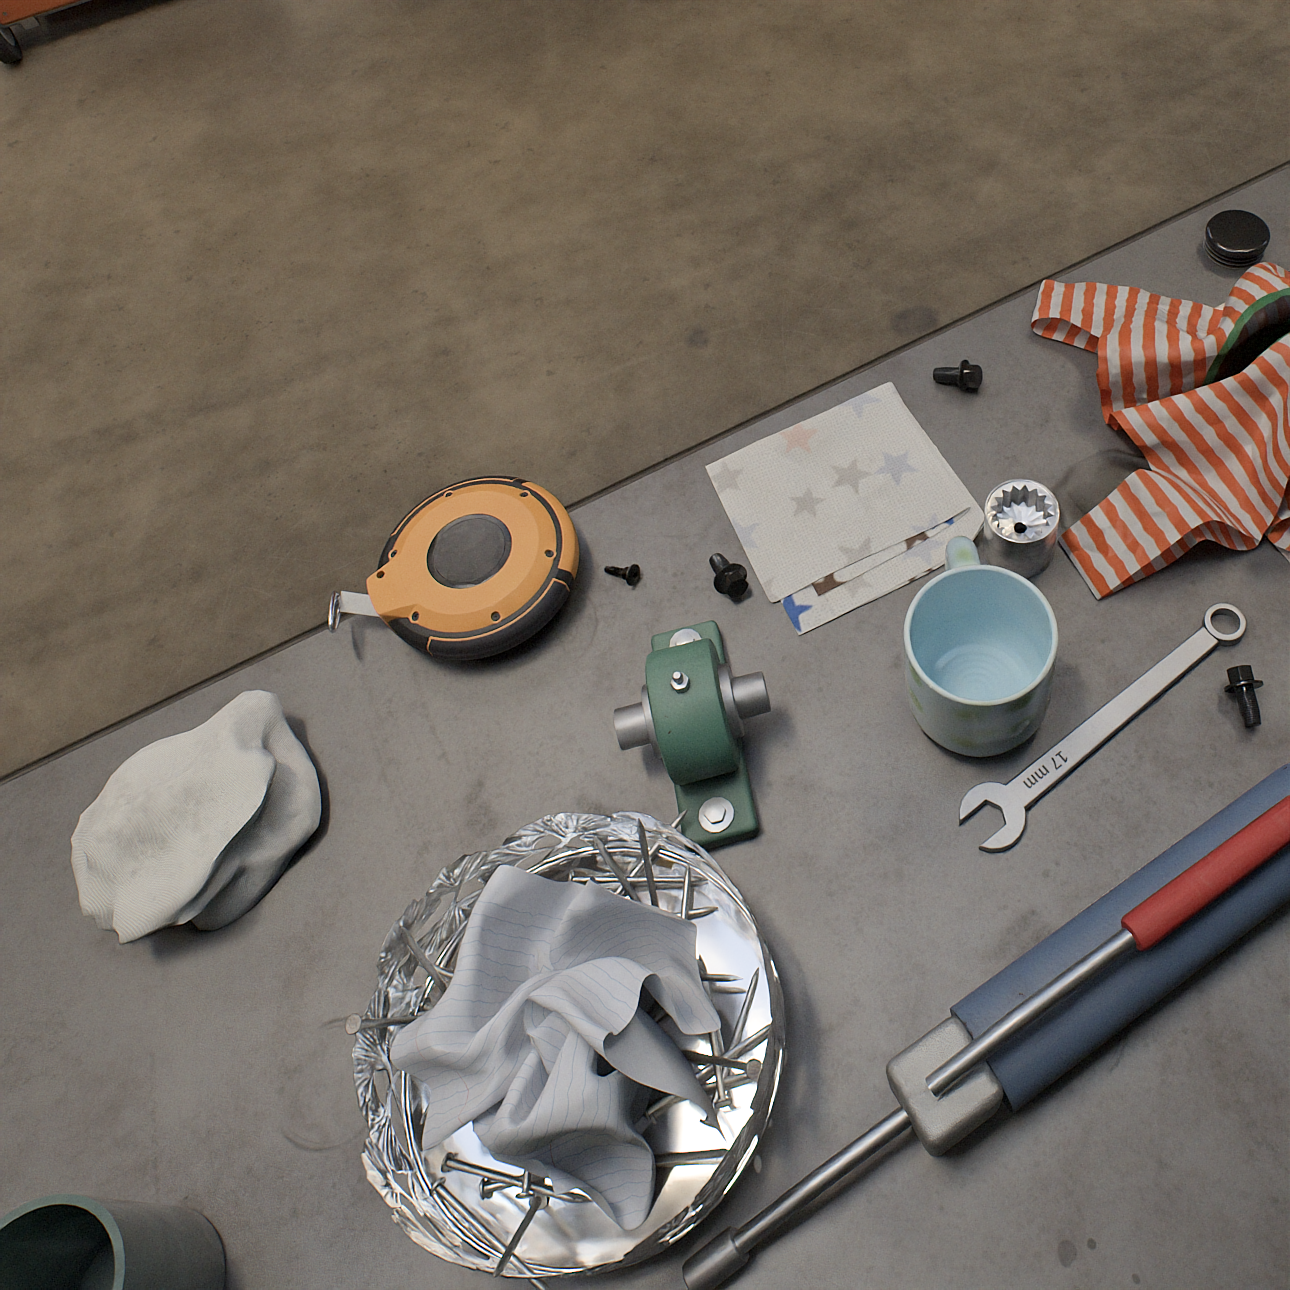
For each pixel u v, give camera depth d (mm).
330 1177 616
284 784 709
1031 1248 582
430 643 754
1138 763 719
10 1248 542
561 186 2348
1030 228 2213
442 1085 581
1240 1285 570
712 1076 614
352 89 2561
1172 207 2225
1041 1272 577
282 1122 632
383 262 2252
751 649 776
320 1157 621
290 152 2452
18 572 1892
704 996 599
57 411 2082
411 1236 523
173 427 2047
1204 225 975
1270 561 793
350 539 1895
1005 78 2467
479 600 759
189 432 2039
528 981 593
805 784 723
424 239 2282
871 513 826
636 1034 567
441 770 740
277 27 2707
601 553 825
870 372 905
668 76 2530
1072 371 895
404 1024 603
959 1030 588
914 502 830
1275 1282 570
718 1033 626
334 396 2068
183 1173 620
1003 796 705
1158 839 693
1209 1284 571
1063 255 2169
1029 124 2380
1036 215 2232
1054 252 2174
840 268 2180
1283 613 771
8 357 2162
